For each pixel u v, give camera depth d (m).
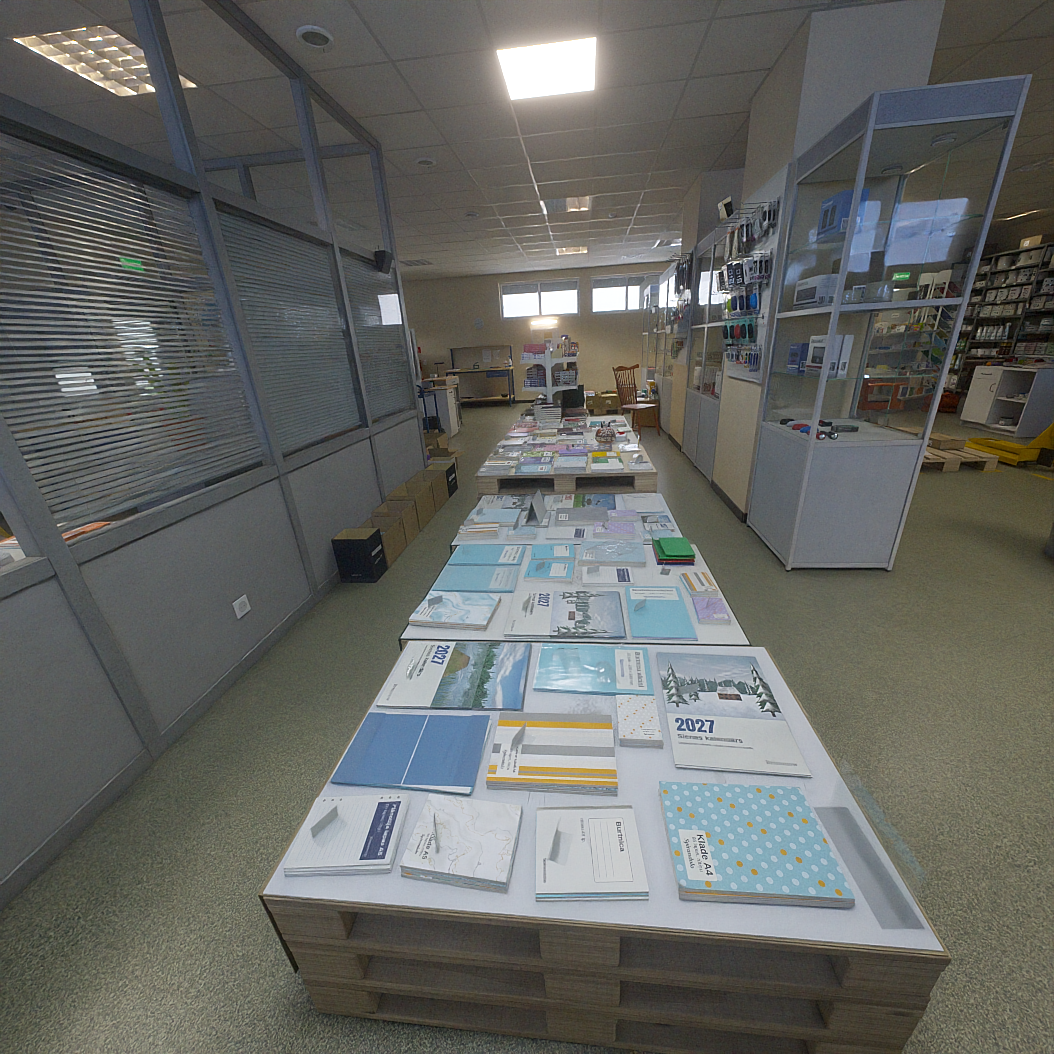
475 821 0.935
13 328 1.325
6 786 1.272
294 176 4.202
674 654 1.422
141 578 1.663
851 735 1.643
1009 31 2.663
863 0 2.340
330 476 2.900
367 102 3.036
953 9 2.450
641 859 0.860
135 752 1.635
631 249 8.512
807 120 2.575
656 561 2.039
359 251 3.282
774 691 1.269
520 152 3.957
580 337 10.856
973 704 1.746
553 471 3.026
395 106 3.107
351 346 3.178
